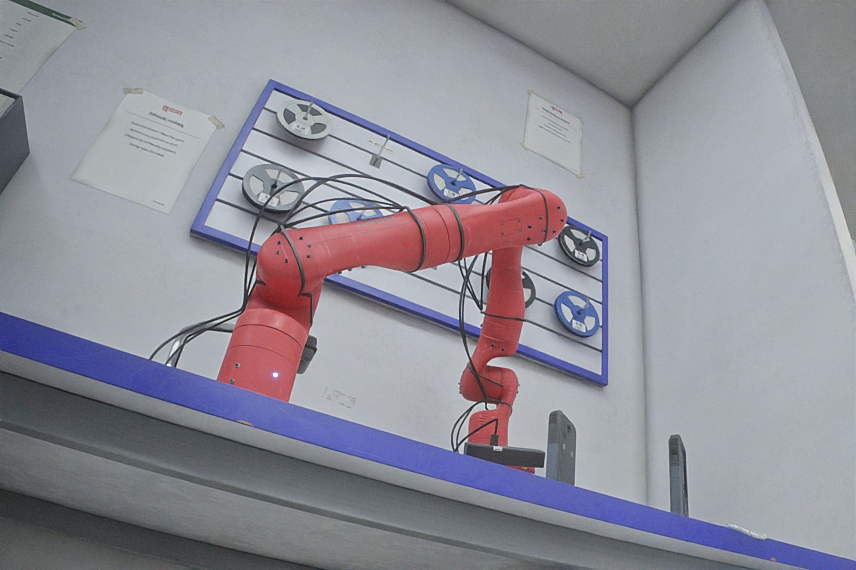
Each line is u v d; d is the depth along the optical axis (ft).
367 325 4.108
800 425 3.788
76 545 2.696
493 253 3.461
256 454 1.672
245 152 4.006
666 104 6.512
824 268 3.966
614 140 6.702
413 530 1.848
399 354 4.161
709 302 4.936
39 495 2.503
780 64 4.944
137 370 1.435
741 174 5.030
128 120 3.636
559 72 6.684
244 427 1.563
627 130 6.955
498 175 5.400
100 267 3.236
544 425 4.608
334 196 4.261
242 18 4.497
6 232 2.975
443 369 4.309
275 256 2.438
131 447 1.488
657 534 2.180
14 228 3.008
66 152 3.325
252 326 2.334
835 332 3.746
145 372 1.445
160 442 1.535
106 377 1.385
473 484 1.852
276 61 4.523
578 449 4.699
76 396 1.448
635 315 5.676
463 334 3.262
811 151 4.354
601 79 6.911
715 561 2.493
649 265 5.869
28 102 3.276
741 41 5.570
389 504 1.836
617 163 6.538
